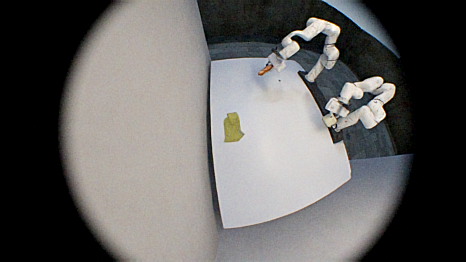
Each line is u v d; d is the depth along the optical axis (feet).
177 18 0.779
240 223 1.324
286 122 2.067
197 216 1.005
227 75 2.609
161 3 0.405
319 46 10.910
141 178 0.436
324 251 0.572
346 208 1.188
